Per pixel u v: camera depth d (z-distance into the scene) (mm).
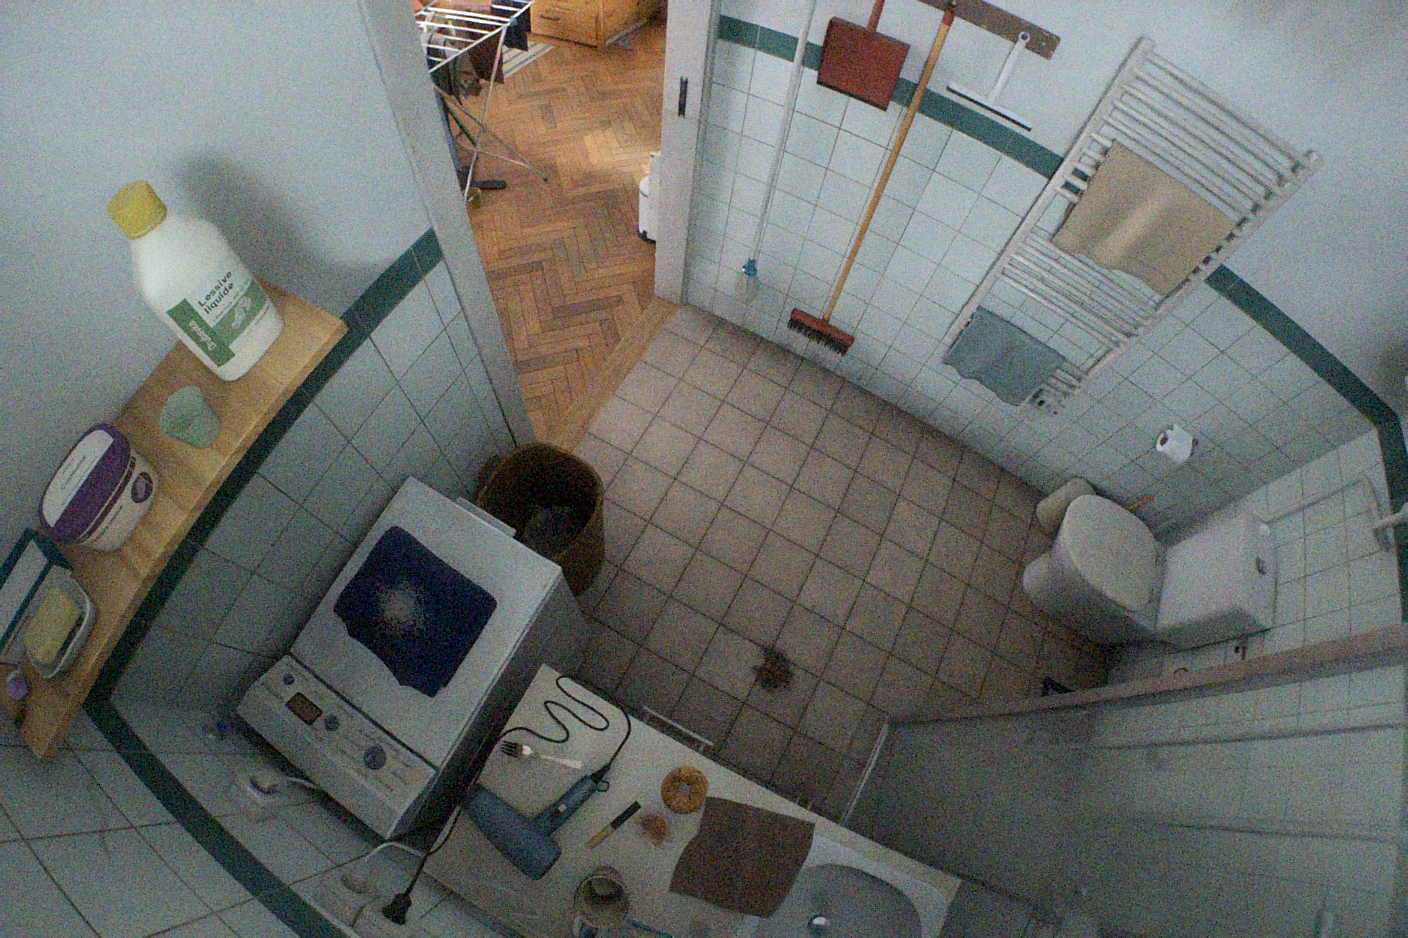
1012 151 1211
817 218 1747
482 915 854
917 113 1267
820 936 995
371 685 977
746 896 910
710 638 1934
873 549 2087
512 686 1157
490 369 1304
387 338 934
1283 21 608
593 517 1458
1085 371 1637
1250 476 1490
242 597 864
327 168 635
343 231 724
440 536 1091
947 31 1013
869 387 2322
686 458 2173
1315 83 647
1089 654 1980
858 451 2235
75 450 423
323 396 855
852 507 2144
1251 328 1144
